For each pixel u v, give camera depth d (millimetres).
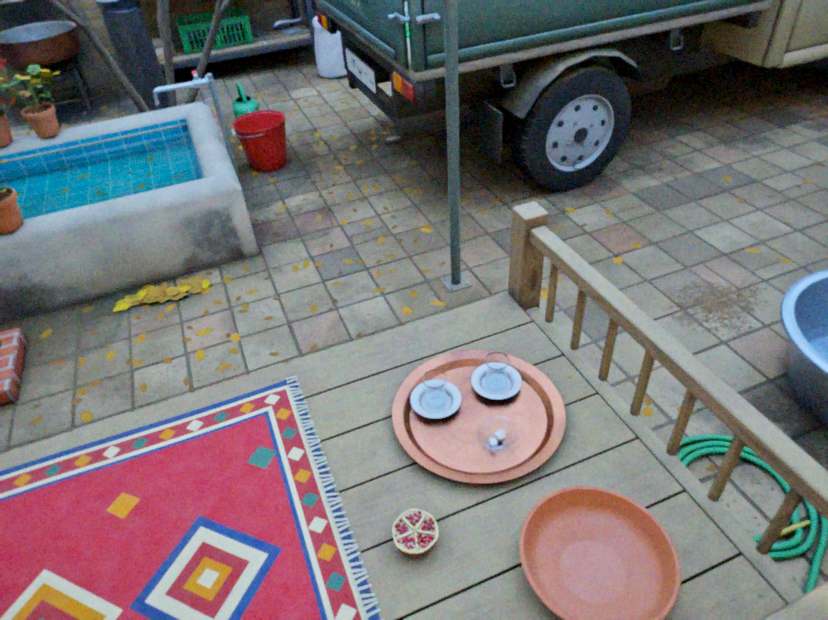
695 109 3632
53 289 2447
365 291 2456
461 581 1041
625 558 1042
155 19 4692
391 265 2585
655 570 1006
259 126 3430
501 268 2512
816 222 2617
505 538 1097
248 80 4648
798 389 1842
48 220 2324
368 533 1124
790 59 2957
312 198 3098
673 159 3157
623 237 2627
